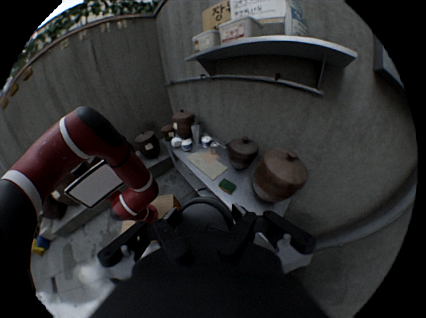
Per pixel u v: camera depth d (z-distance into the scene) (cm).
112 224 89.0
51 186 6.5
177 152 88.9
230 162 68.3
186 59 50.7
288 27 10.2
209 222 10.8
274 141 59.1
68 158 9.2
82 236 67.5
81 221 76.6
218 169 70.2
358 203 18.8
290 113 42.0
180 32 53.9
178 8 32.3
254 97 53.9
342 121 20.9
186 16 37.5
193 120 94.0
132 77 94.8
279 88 39.2
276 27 17.9
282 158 35.8
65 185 57.6
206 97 86.9
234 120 77.6
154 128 161.8
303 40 10.0
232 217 11.7
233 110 72.8
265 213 8.1
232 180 62.9
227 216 11.6
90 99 72.8
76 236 64.1
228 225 11.0
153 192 41.9
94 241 68.3
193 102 106.6
